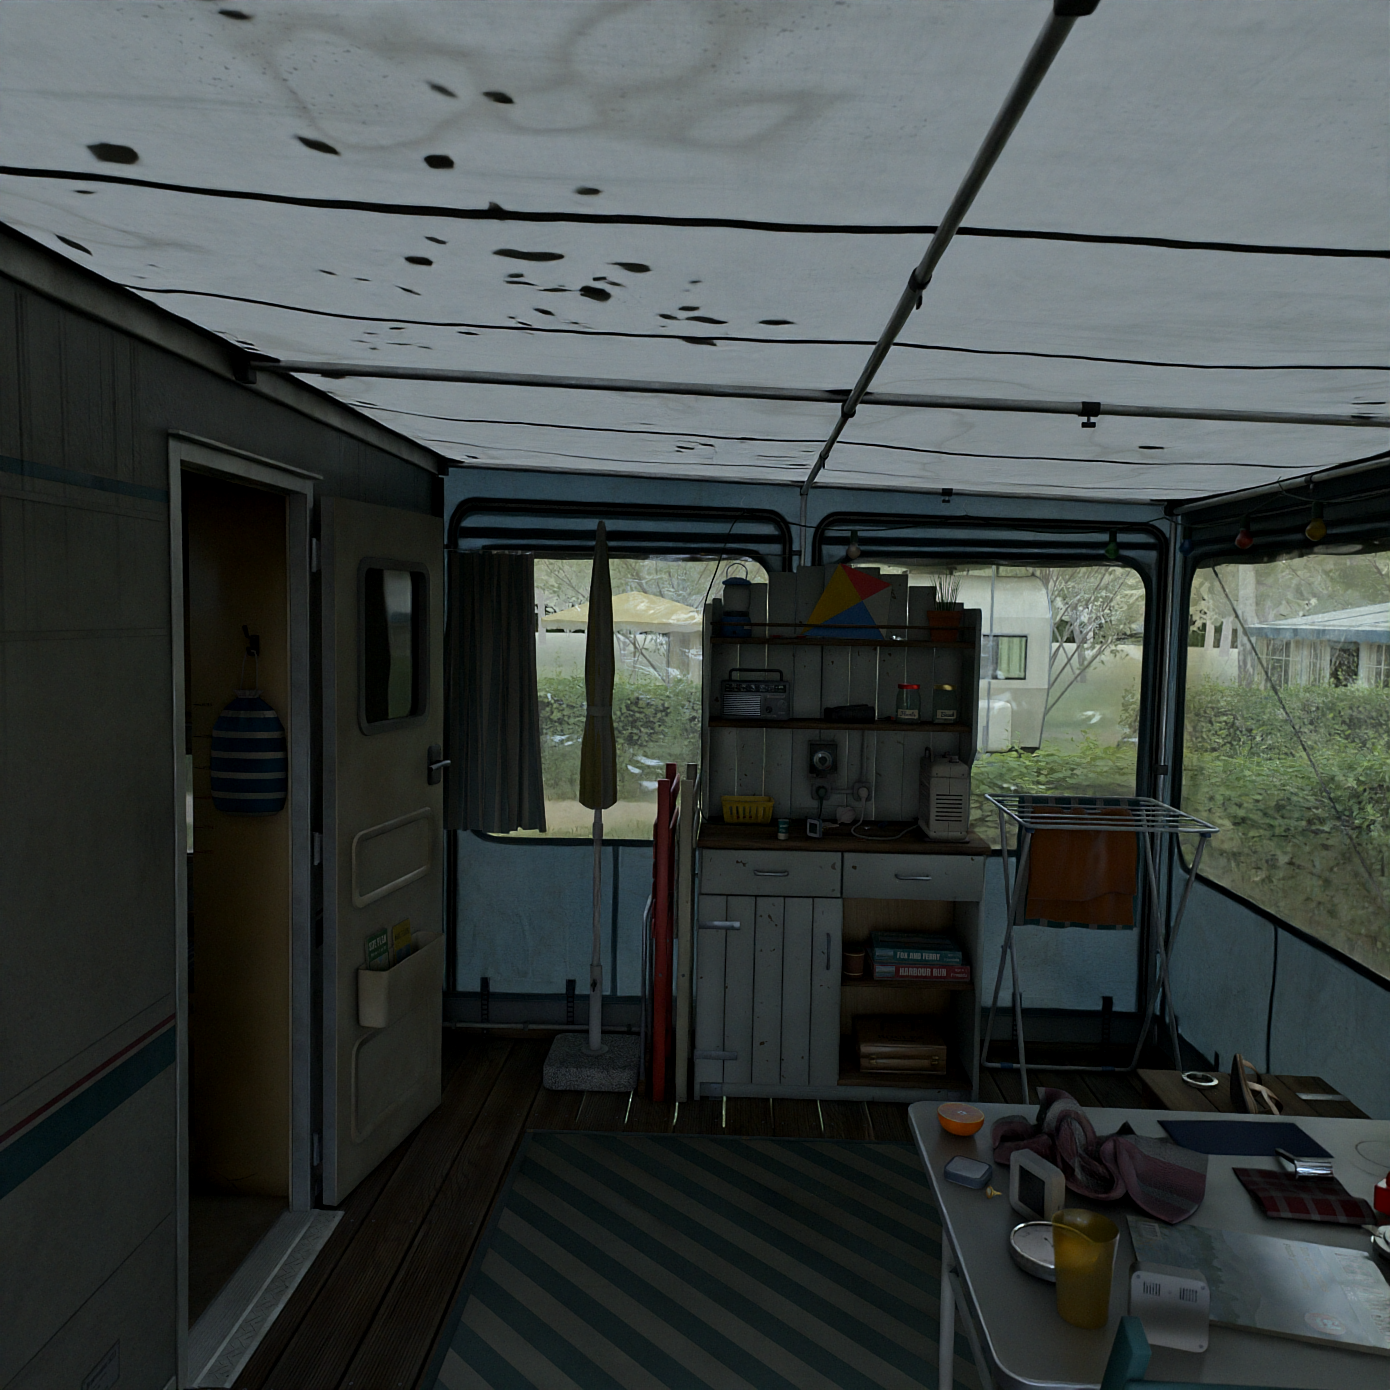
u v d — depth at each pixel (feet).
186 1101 7.163
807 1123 11.081
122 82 3.397
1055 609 115.325
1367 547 8.901
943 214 3.958
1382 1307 4.391
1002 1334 4.180
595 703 11.783
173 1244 7.102
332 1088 9.301
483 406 8.578
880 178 3.679
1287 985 9.939
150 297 6.119
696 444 9.550
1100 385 6.571
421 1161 10.204
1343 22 2.739
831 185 3.748
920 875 11.247
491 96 3.290
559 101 3.278
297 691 9.008
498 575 12.509
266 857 9.374
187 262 5.225
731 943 11.367
